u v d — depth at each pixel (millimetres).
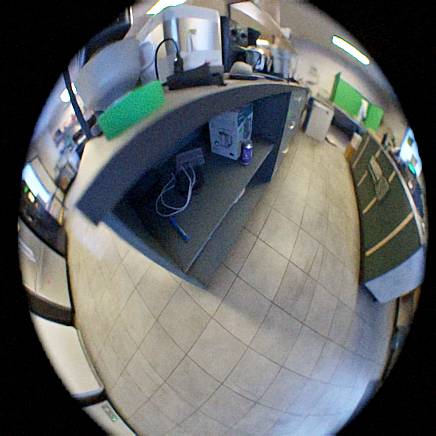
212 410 423
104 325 656
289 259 909
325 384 363
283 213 1096
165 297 828
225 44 258
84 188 59
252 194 1052
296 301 764
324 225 1017
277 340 659
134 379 477
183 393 490
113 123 82
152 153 112
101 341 568
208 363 619
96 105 111
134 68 119
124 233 146
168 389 493
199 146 788
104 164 69
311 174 1347
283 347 629
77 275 842
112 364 486
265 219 1077
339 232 969
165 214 550
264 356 619
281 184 1259
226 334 712
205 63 145
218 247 863
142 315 755
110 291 817
